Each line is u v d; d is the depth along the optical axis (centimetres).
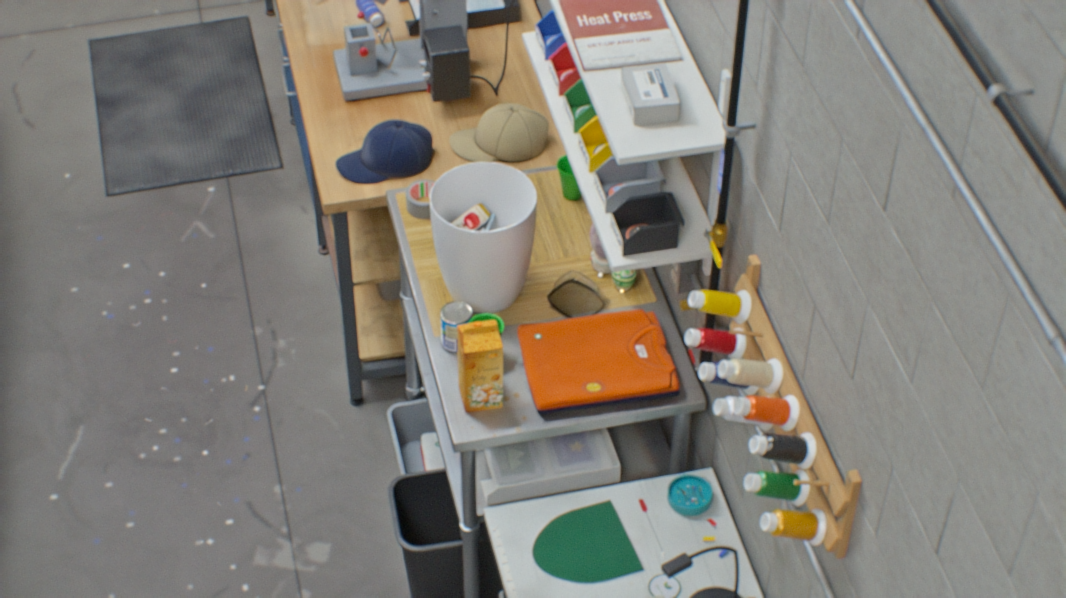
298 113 579.8
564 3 399.7
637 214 392.3
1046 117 233.1
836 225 319.6
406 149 482.5
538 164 491.6
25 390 542.8
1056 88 229.0
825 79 312.9
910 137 279.9
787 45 330.1
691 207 397.9
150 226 595.6
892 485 311.7
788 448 338.3
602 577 400.6
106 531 504.5
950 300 274.4
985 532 274.5
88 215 599.5
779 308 360.4
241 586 491.3
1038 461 251.5
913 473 300.7
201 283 576.2
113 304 569.3
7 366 549.9
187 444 527.8
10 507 510.3
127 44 666.2
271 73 654.7
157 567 495.6
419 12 511.4
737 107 351.7
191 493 514.5
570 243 457.2
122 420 534.3
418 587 468.8
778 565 388.8
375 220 527.5
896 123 284.2
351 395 535.1
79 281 576.8
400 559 498.2
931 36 265.5
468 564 446.2
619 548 406.0
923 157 276.0
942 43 262.1
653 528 411.3
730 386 368.8
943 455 286.4
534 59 436.1
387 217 528.5
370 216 528.8
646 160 365.3
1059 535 248.4
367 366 531.2
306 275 578.9
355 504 512.0
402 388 544.0
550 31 441.9
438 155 494.2
